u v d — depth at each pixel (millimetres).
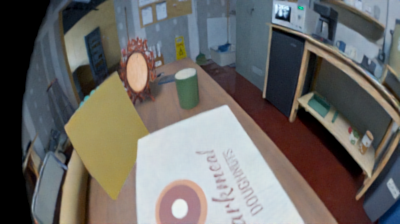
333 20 799
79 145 156
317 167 1173
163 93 538
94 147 196
